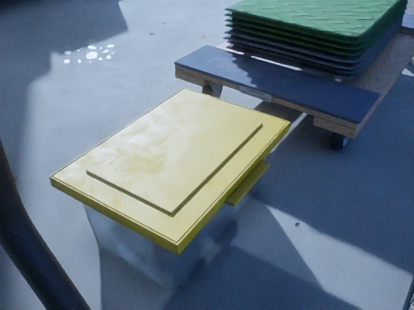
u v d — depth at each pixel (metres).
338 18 0.957
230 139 0.702
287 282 0.664
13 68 1.288
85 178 0.619
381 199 0.828
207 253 0.709
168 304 0.628
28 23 1.620
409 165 0.920
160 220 0.551
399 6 1.102
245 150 0.684
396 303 0.636
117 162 0.645
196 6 1.833
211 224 0.764
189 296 0.640
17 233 0.276
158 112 0.778
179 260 0.696
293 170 0.898
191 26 1.623
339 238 0.742
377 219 0.782
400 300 0.641
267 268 0.686
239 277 0.670
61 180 0.614
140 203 0.577
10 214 0.271
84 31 1.559
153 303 0.629
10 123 1.032
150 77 1.254
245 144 0.698
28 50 1.404
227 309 0.623
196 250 0.714
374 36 0.958
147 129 0.723
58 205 0.798
